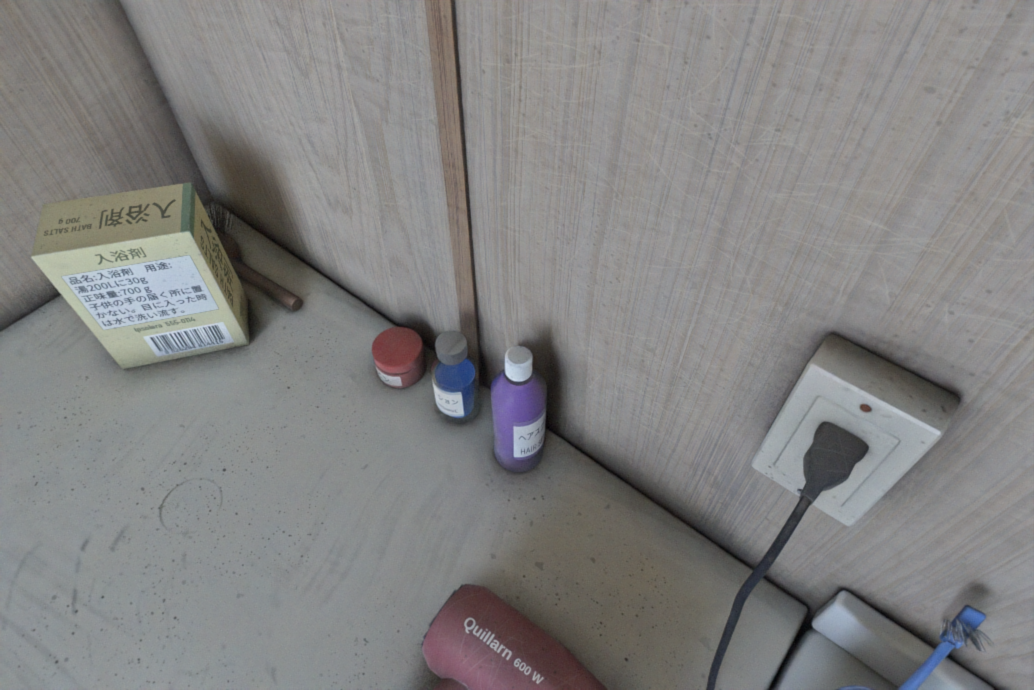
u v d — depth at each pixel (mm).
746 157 349
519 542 619
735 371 458
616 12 344
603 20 352
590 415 625
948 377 356
